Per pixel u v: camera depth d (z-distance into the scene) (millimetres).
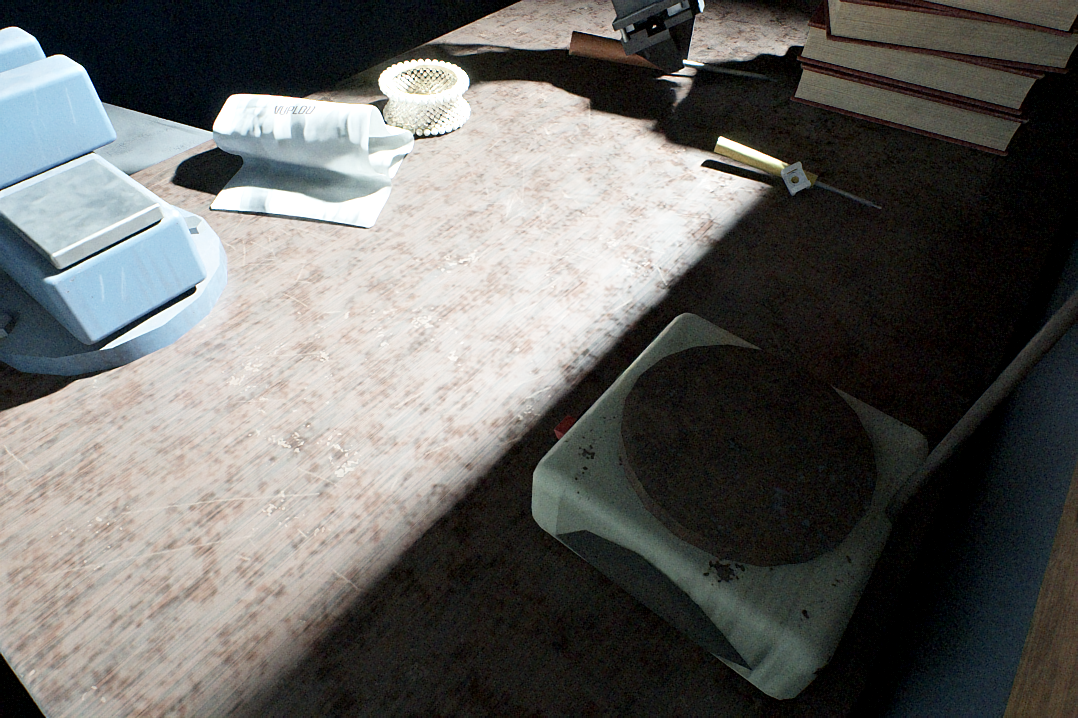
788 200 537
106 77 1474
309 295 444
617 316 442
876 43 571
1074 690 134
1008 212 538
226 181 527
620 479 292
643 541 275
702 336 352
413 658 294
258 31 1698
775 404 307
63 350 383
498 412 386
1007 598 244
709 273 474
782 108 638
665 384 313
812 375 322
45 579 311
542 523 317
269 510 339
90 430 367
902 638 343
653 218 515
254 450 363
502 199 524
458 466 361
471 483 354
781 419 302
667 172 558
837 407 308
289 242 480
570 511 291
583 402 393
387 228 495
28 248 353
